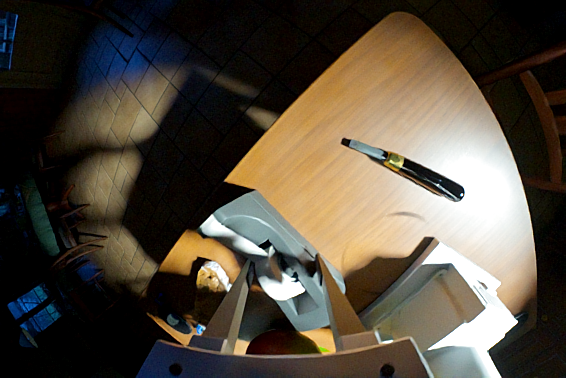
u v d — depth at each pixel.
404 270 0.184
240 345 0.303
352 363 0.054
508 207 0.132
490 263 0.153
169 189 1.167
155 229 1.321
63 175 1.670
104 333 2.461
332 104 0.157
